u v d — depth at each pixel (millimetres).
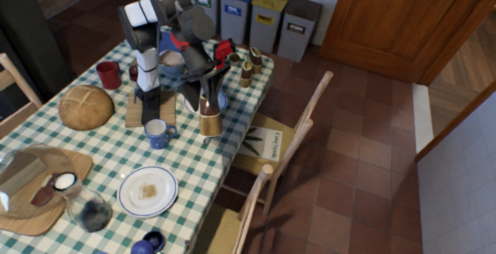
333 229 1705
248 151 1443
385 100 2540
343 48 2700
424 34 2368
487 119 1519
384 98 2557
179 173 992
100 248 808
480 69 3053
